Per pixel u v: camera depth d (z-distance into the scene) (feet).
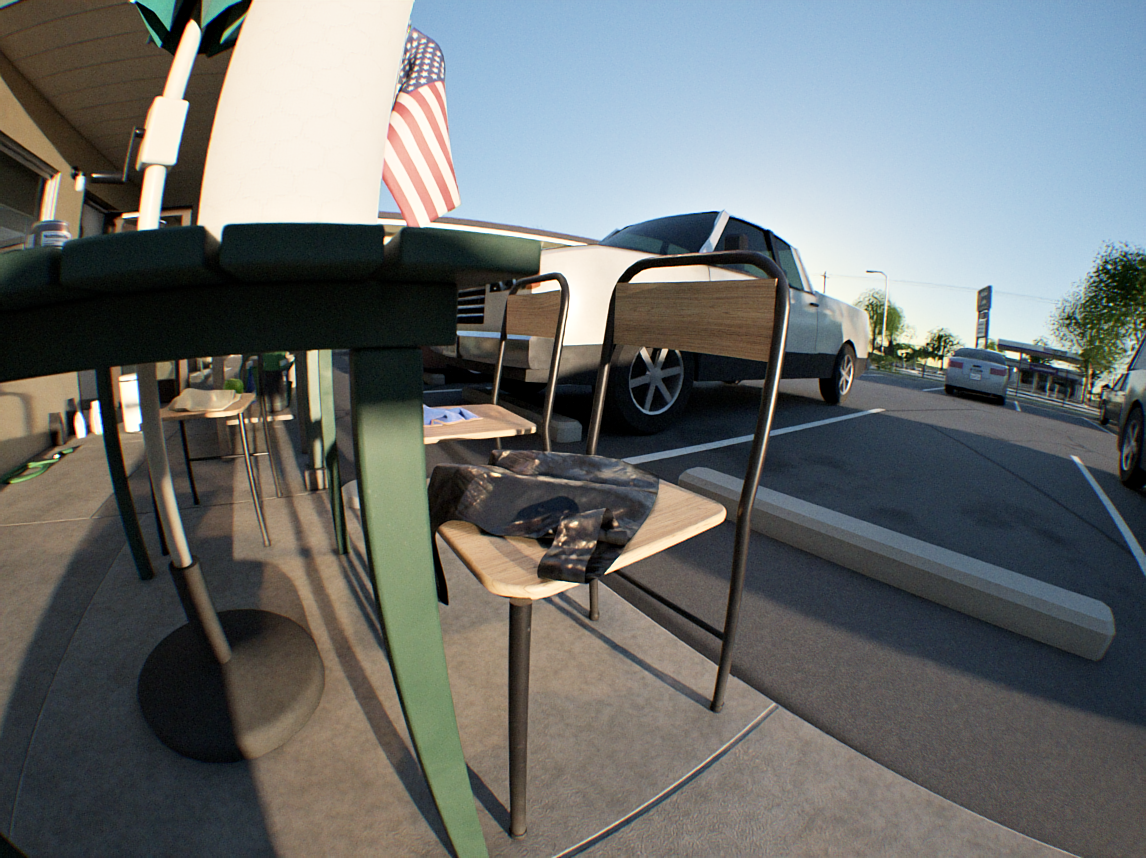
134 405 6.878
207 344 0.531
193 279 0.437
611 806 1.659
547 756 1.982
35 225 0.617
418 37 4.203
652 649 2.959
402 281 0.713
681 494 2.142
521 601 1.269
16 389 3.835
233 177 0.472
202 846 0.846
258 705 1.735
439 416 3.380
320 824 1.271
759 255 1.873
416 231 0.525
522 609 1.245
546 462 2.333
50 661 1.258
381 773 1.693
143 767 1.070
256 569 3.343
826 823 1.374
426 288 0.735
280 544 3.872
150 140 1.137
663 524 1.794
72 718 1.015
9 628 1.182
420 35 4.195
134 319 0.441
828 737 1.966
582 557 1.359
